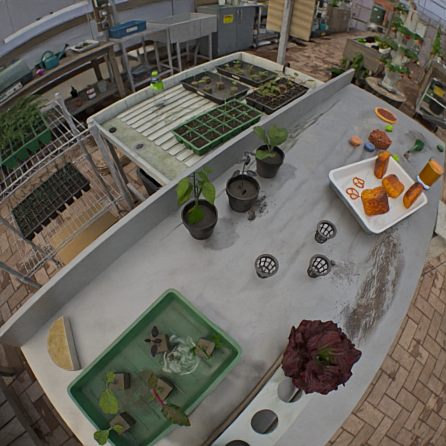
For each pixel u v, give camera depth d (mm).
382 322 499
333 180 672
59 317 506
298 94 1188
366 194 617
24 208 908
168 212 650
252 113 1076
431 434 754
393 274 565
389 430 877
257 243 620
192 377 449
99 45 1809
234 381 448
